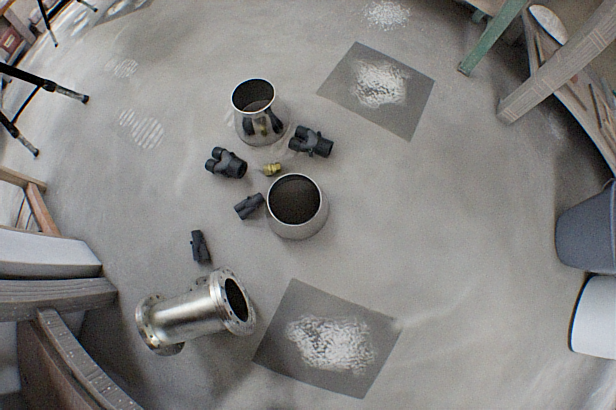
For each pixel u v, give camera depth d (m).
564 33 0.385
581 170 0.586
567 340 0.415
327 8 0.721
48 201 0.533
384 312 0.485
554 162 0.588
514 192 0.557
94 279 0.431
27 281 0.215
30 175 0.557
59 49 0.767
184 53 0.666
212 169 0.531
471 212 0.542
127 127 0.596
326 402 0.426
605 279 0.363
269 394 0.430
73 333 0.398
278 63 0.645
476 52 0.552
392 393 0.429
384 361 0.454
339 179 0.560
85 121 0.609
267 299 0.492
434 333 0.468
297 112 0.603
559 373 0.376
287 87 0.623
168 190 0.549
